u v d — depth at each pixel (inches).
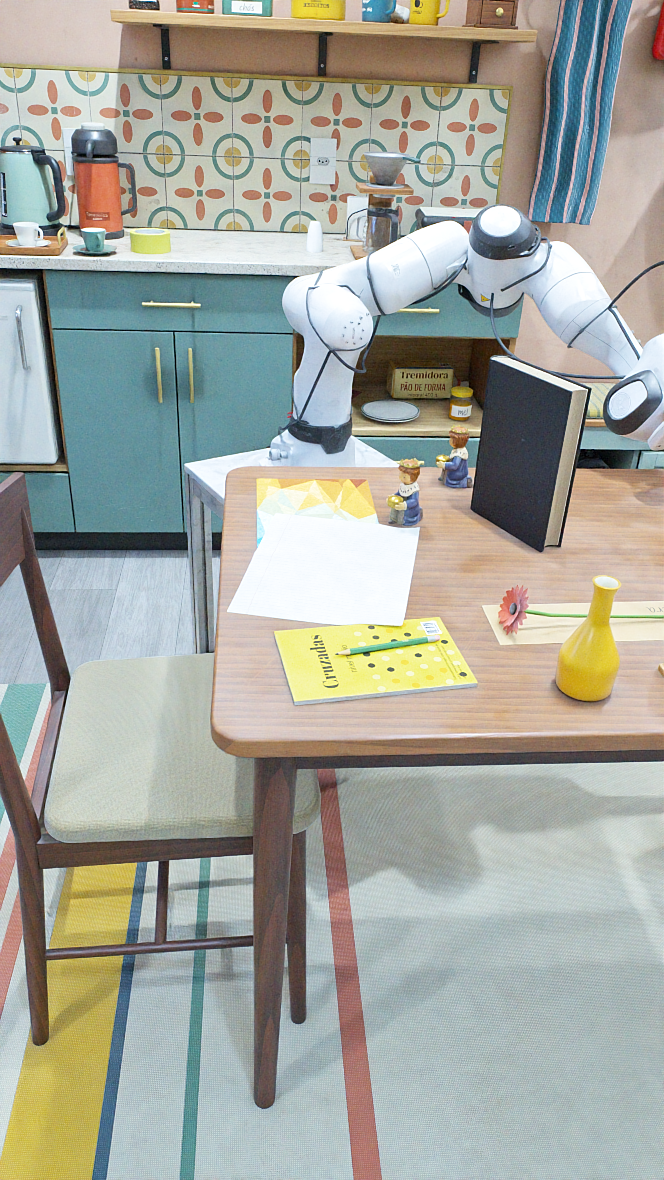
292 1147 49.97
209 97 98.34
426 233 63.02
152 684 56.18
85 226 96.96
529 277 61.40
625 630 43.04
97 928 61.88
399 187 90.53
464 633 42.29
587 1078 54.08
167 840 47.53
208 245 97.13
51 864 47.36
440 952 61.33
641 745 36.80
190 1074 53.31
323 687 37.83
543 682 39.17
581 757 40.10
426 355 114.64
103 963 59.53
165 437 99.45
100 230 90.71
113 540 108.32
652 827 72.30
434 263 62.78
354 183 103.94
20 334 90.62
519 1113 52.11
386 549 48.97
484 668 39.90
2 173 93.96
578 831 71.59
